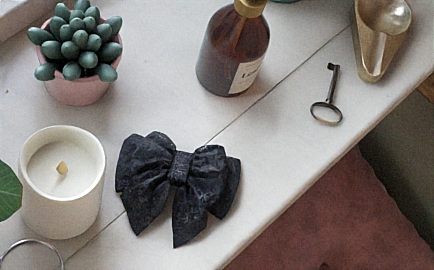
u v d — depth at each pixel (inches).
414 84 38.59
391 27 39.16
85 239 32.33
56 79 32.86
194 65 36.78
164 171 33.05
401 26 39.07
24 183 29.16
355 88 37.78
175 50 36.96
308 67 37.84
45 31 33.04
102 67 32.78
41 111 34.44
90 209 30.79
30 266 31.47
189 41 37.30
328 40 38.72
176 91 36.03
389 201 51.21
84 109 34.84
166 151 33.29
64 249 32.00
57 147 30.91
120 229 32.77
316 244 48.47
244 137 35.61
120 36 36.76
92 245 32.27
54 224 30.74
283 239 47.06
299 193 35.09
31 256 31.65
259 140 35.68
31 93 34.73
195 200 32.93
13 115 34.13
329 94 37.08
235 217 33.88
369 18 39.22
